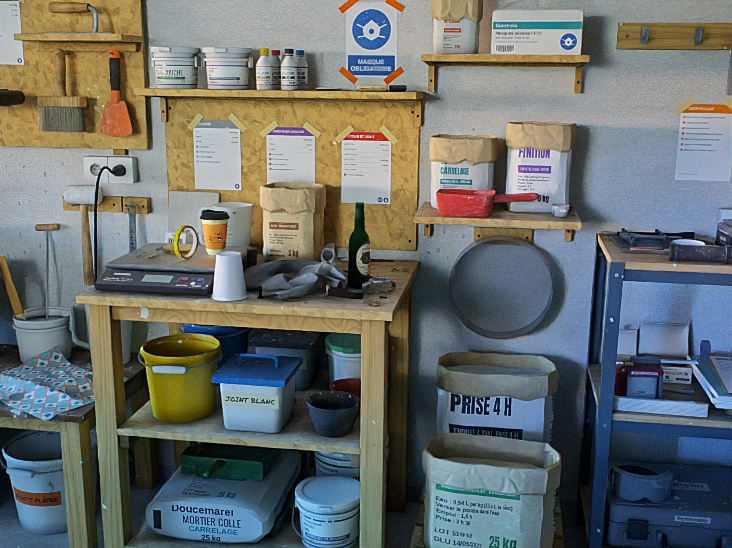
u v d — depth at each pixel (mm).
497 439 2268
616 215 2477
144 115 2607
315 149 2567
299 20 2502
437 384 2455
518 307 2585
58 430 2354
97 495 2807
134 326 2810
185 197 2652
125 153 2664
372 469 2147
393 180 2548
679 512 2252
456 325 2629
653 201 2451
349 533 2301
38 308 2806
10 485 2869
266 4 2508
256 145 2594
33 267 2823
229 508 2300
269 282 2204
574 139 2332
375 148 2535
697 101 2372
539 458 2244
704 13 2320
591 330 2546
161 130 2646
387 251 2613
